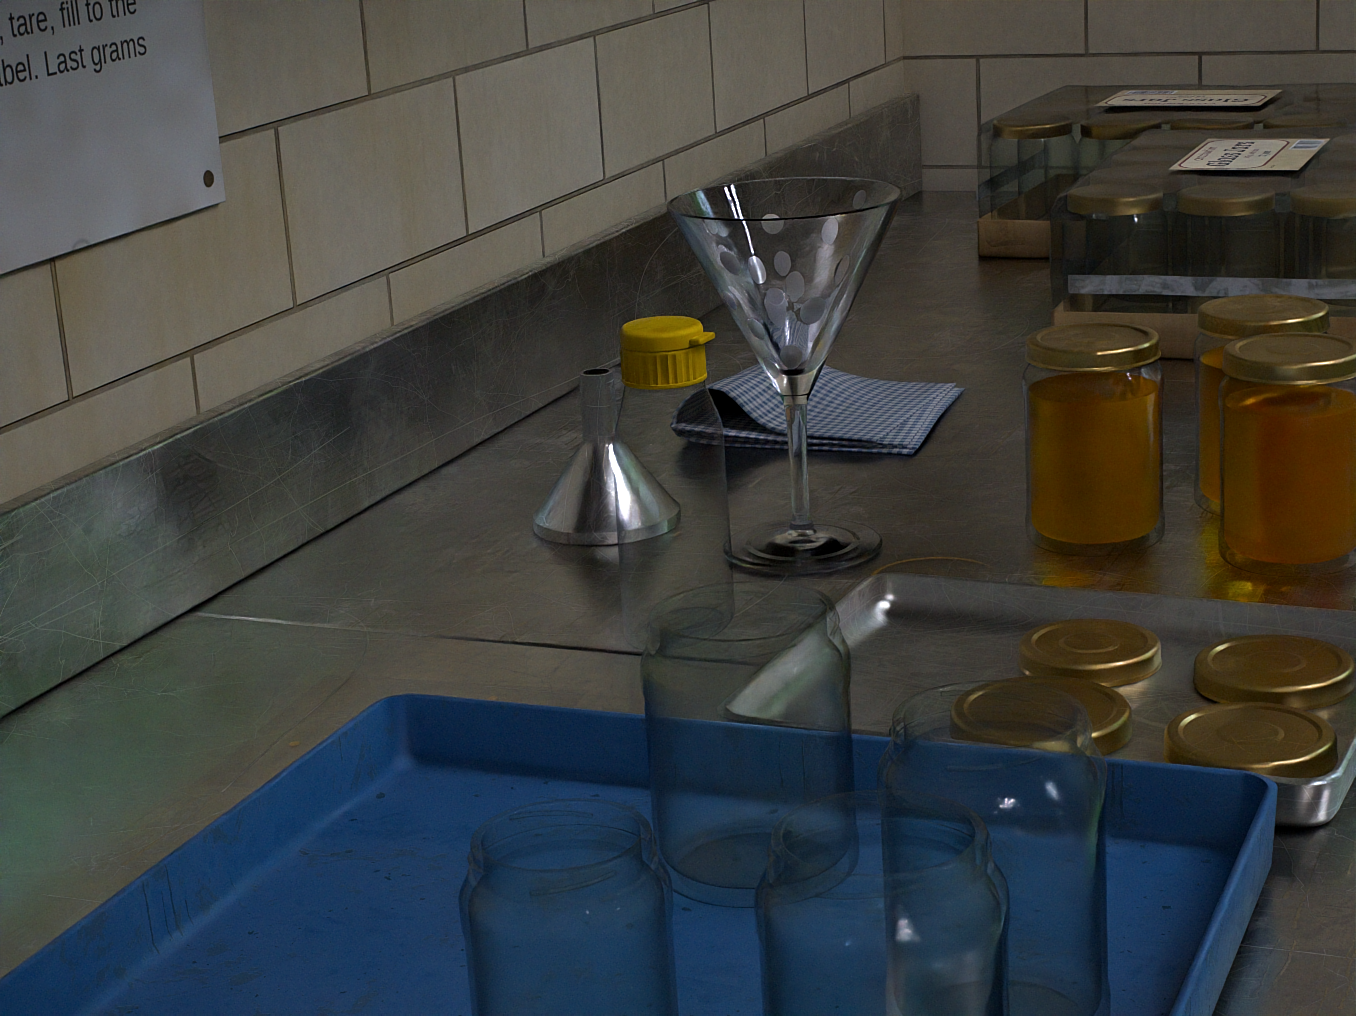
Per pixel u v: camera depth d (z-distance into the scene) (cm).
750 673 110.2
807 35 202.6
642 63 173.2
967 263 194.1
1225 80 214.5
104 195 117.1
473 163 151.4
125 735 107.7
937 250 199.9
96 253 117.5
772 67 195.9
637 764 97.0
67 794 101.7
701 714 105.8
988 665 107.9
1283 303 127.4
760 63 193.5
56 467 115.7
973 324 173.6
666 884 88.8
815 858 90.1
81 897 92.1
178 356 124.1
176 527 121.9
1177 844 88.9
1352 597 114.8
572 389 162.3
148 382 121.9
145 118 119.7
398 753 100.7
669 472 142.2
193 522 123.2
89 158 115.8
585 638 116.0
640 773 97.1
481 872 90.8
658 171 176.8
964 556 124.1
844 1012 79.0
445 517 136.4
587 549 129.2
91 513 115.5
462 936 85.9
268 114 130.3
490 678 111.6
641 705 107.3
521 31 156.1
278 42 130.8
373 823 95.7
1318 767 93.9
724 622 116.9
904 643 111.2
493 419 152.1
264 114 129.9
